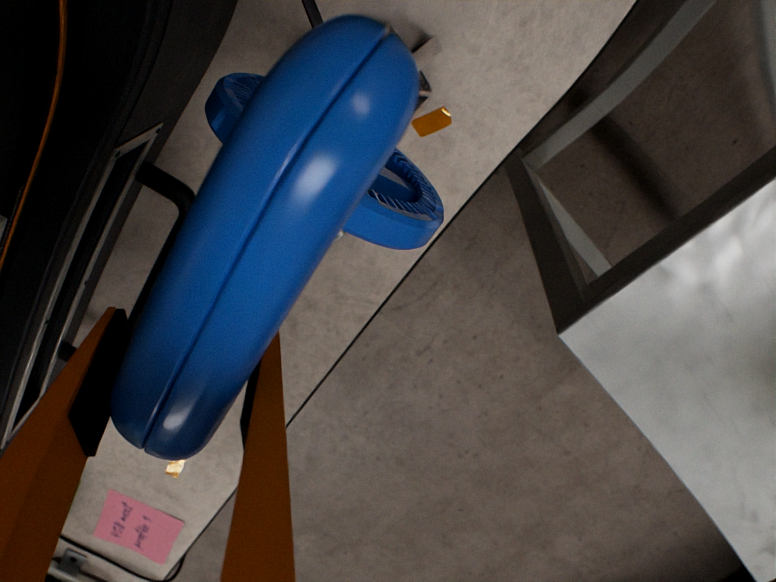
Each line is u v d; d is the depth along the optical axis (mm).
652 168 1052
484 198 1156
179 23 206
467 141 327
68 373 109
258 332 92
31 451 97
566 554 1833
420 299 1324
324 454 1669
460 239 1221
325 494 1777
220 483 544
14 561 88
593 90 972
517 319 1329
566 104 997
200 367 95
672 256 471
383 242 154
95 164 226
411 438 1594
